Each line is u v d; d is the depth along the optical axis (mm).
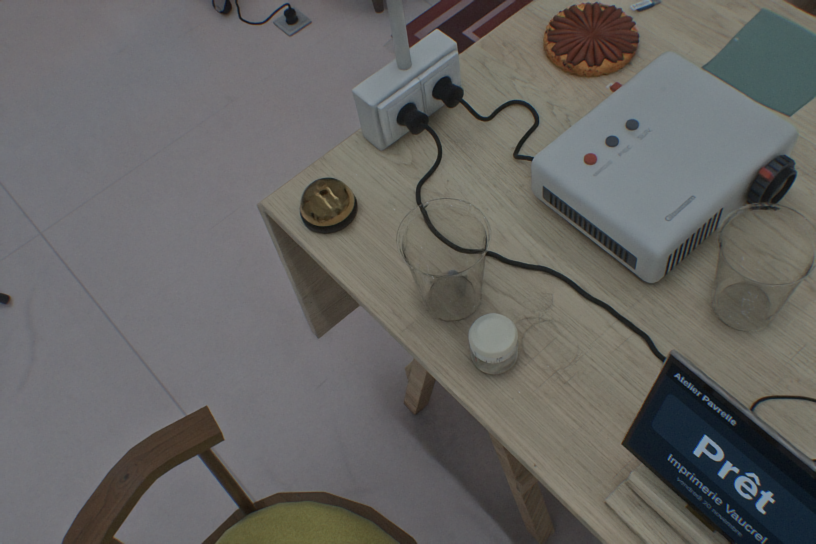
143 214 2315
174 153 2414
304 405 1979
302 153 2364
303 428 1950
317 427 1947
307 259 1530
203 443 1235
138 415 2011
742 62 1384
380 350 2030
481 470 1856
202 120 2467
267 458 1923
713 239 1224
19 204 2380
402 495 1847
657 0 1467
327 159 1376
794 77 1357
